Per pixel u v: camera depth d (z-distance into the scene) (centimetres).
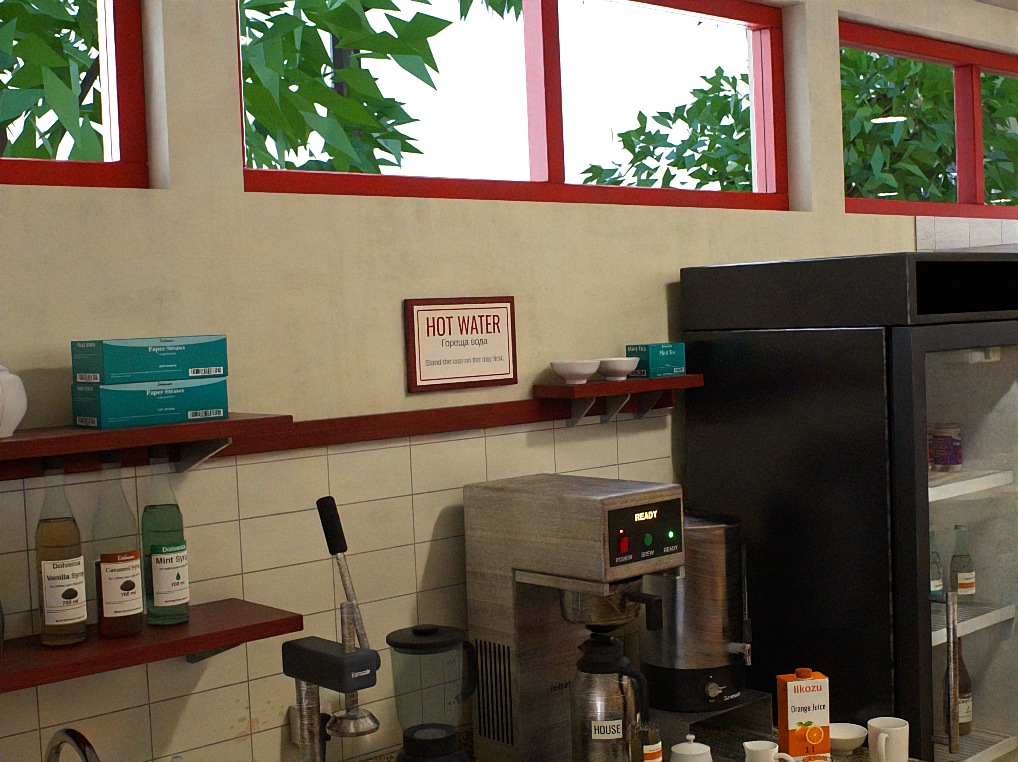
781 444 304.3
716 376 317.0
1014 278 306.7
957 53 430.1
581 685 263.1
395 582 273.7
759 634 312.2
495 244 291.8
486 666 275.5
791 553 304.0
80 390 220.0
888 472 284.3
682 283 322.9
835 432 293.3
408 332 274.8
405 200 275.7
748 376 310.0
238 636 223.6
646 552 256.0
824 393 294.8
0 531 220.3
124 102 243.0
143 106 245.5
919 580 280.8
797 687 268.7
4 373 204.9
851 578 292.5
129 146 243.8
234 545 249.2
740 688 292.2
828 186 371.5
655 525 257.7
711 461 319.7
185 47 242.6
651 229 324.3
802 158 368.2
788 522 304.1
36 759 224.5
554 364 294.6
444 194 292.0
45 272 225.9
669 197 339.7
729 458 315.6
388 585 272.6
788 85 370.0
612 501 250.1
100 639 218.3
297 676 226.3
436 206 281.0
